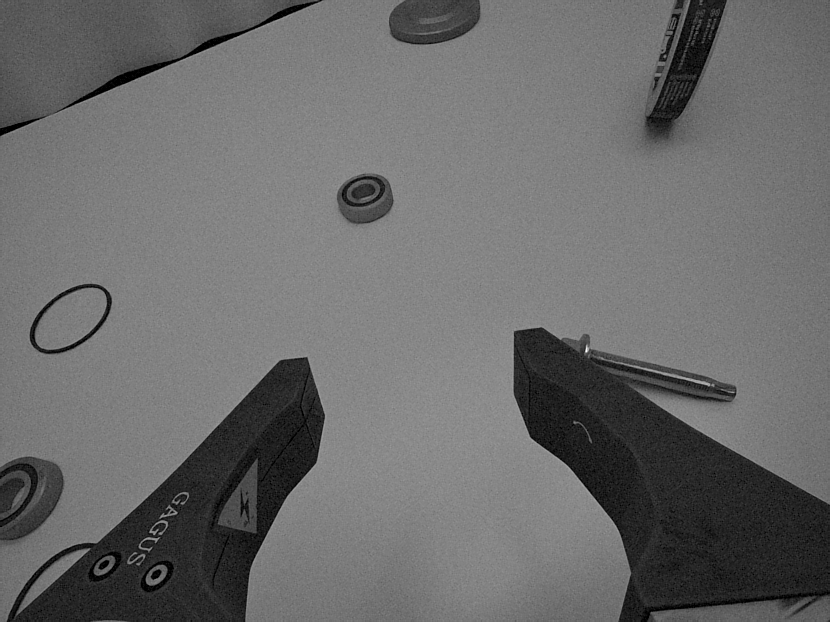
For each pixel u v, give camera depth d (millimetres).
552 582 206
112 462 276
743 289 273
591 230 317
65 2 516
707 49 290
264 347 306
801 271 273
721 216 306
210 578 80
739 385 242
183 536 83
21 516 251
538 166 363
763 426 228
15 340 348
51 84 542
